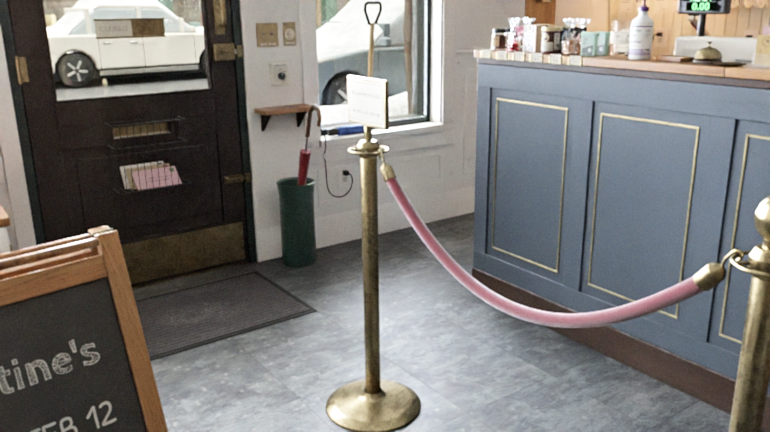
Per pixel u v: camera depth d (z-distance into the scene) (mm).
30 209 2986
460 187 4407
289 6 3462
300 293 3270
